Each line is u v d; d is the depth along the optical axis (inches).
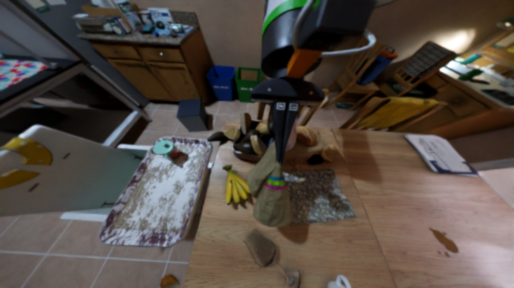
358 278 15.05
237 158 23.66
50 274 32.73
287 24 5.94
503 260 16.56
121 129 50.15
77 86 53.06
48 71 31.78
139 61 47.45
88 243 36.52
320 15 3.47
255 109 73.20
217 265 15.21
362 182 21.93
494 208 20.30
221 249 16.07
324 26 3.57
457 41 51.88
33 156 15.59
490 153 47.51
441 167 23.68
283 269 15.24
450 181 22.69
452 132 51.22
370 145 26.69
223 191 20.15
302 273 15.10
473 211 19.91
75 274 32.91
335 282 14.05
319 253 16.23
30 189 15.44
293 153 24.78
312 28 3.81
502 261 16.49
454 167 23.70
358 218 18.71
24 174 15.03
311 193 20.33
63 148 18.04
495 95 38.85
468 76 43.14
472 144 51.51
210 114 69.33
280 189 8.73
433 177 23.01
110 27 39.33
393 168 23.75
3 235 36.79
